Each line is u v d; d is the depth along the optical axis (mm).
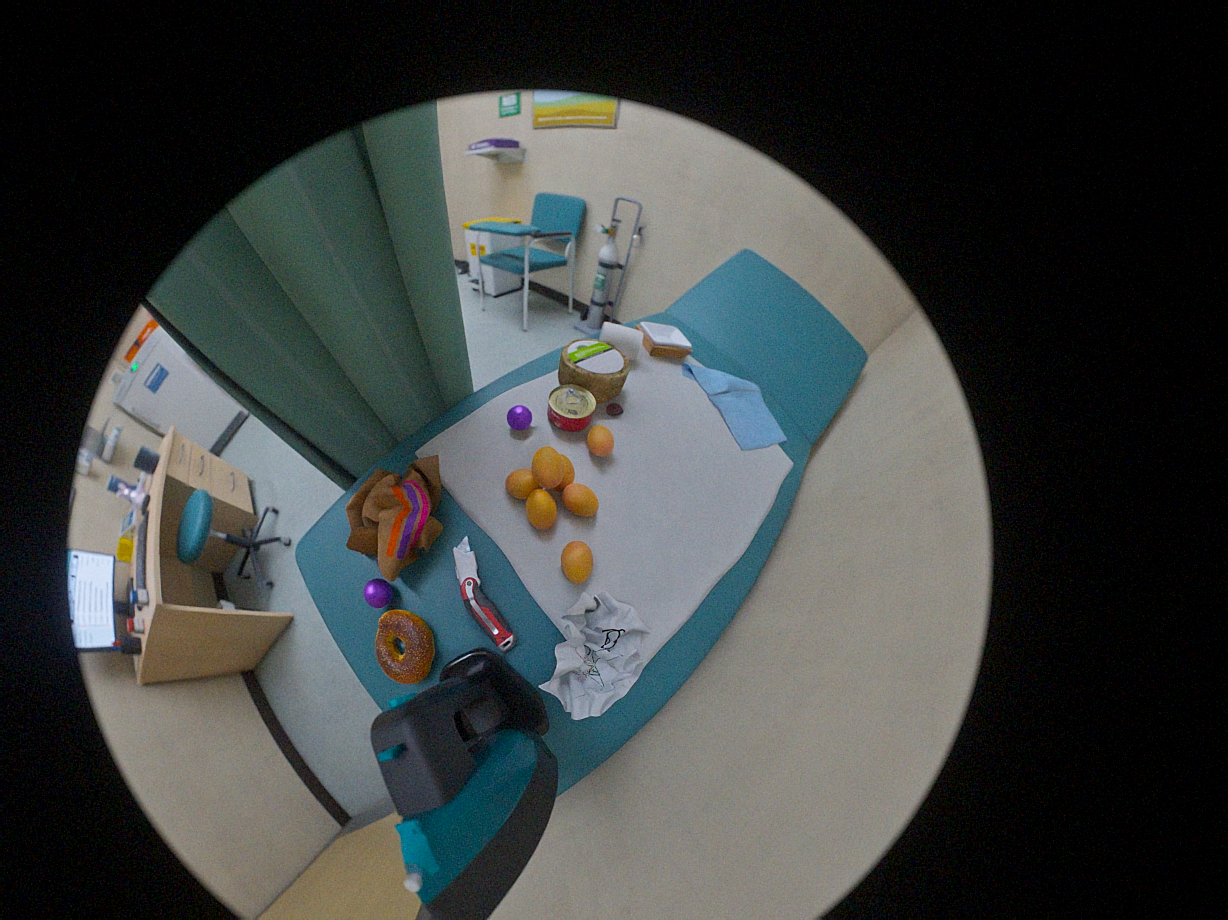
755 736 186
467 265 1542
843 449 334
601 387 367
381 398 396
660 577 355
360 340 263
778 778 120
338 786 792
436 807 92
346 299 192
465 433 398
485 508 371
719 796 157
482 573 353
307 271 119
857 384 335
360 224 117
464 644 333
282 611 974
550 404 364
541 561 357
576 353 358
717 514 378
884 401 188
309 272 122
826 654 171
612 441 357
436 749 119
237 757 473
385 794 807
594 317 1248
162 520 453
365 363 305
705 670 366
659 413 418
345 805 766
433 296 253
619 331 385
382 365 333
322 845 481
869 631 125
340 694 908
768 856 61
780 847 60
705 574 356
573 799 313
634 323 493
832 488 327
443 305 274
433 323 301
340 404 387
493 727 253
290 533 1060
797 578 308
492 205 854
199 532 516
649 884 109
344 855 382
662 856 134
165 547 516
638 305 1089
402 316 299
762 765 148
